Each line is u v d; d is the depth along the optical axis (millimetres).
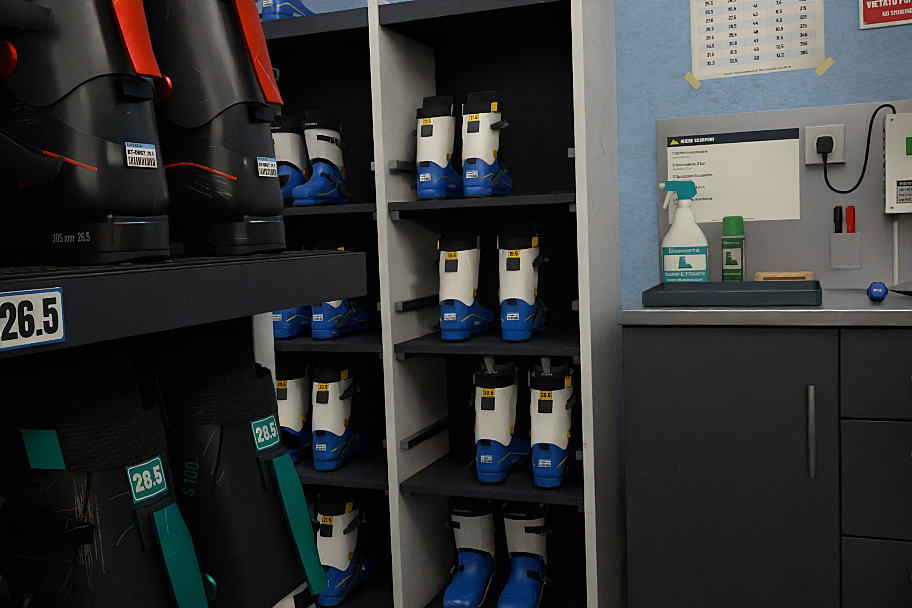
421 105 2345
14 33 632
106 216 640
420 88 2340
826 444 1675
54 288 557
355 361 2425
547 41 2308
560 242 2339
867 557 1665
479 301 2436
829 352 1660
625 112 2258
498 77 2364
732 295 1763
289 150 2395
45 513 648
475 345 2100
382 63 2137
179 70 782
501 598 2211
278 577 823
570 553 2399
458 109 2413
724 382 1734
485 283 2425
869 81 2049
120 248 643
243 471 818
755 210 2141
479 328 2277
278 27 2220
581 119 1956
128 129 653
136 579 672
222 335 904
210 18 790
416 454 2302
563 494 2059
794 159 2100
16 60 631
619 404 2265
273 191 824
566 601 2341
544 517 2292
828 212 2082
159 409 737
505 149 2373
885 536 1650
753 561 1742
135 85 652
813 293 1710
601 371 2083
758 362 1708
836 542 1683
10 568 677
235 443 817
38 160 624
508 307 2120
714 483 1757
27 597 659
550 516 2411
